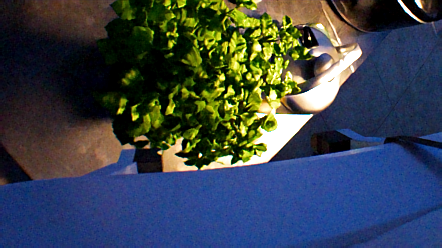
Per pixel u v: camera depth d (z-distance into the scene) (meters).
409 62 2.823
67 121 0.452
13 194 0.055
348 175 0.073
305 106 0.570
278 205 0.060
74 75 0.470
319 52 0.596
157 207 0.056
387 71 2.581
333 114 2.120
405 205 0.059
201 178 0.070
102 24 0.513
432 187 0.065
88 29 0.495
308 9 0.853
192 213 0.055
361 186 0.067
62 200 0.054
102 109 0.495
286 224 0.053
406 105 2.714
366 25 0.919
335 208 0.059
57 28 0.458
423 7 0.803
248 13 0.728
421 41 3.015
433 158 0.080
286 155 1.827
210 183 0.068
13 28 0.414
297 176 0.073
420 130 2.830
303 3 0.844
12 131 0.398
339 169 0.076
